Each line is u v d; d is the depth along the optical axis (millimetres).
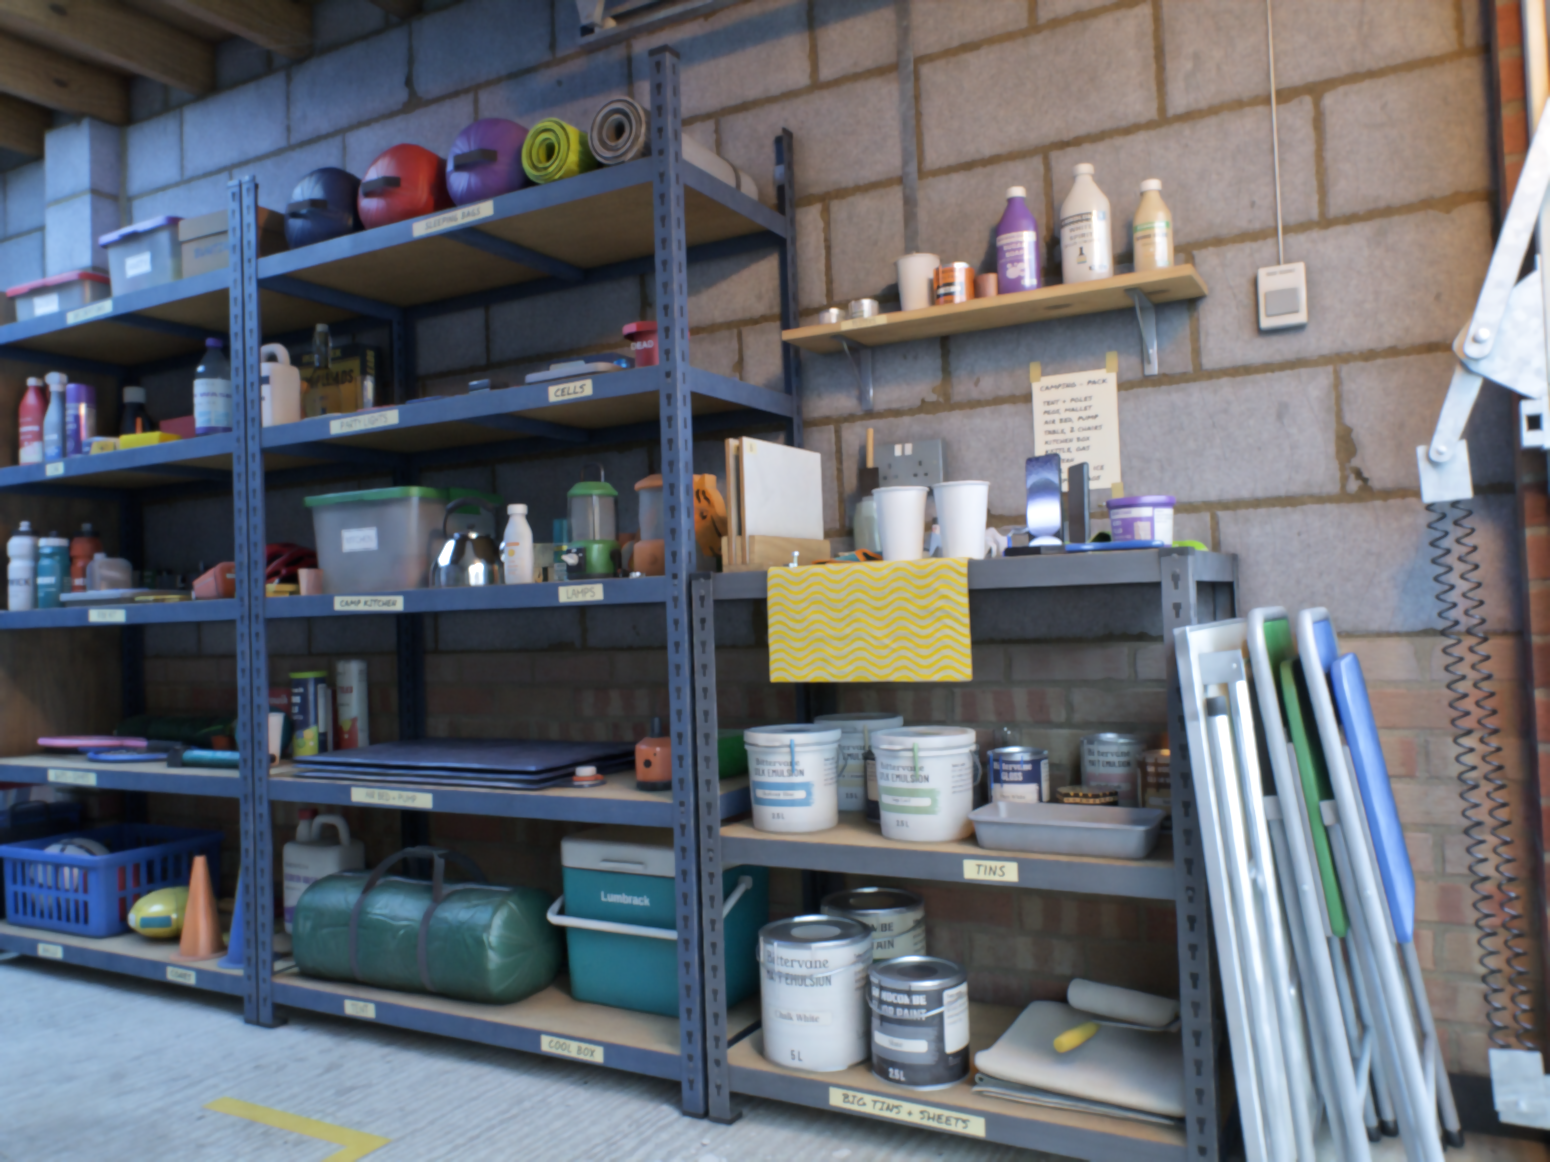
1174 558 1593
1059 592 2129
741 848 1920
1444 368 1841
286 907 2827
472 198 2263
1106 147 2098
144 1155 1890
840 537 2343
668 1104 2015
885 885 2287
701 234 2430
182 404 3349
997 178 2195
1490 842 1804
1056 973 2124
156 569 3213
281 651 3135
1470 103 1828
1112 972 2076
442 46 2879
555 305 2699
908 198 2278
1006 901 2170
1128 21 2082
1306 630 1525
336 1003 2370
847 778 2115
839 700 2339
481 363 2806
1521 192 1549
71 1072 2259
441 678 2856
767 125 2435
